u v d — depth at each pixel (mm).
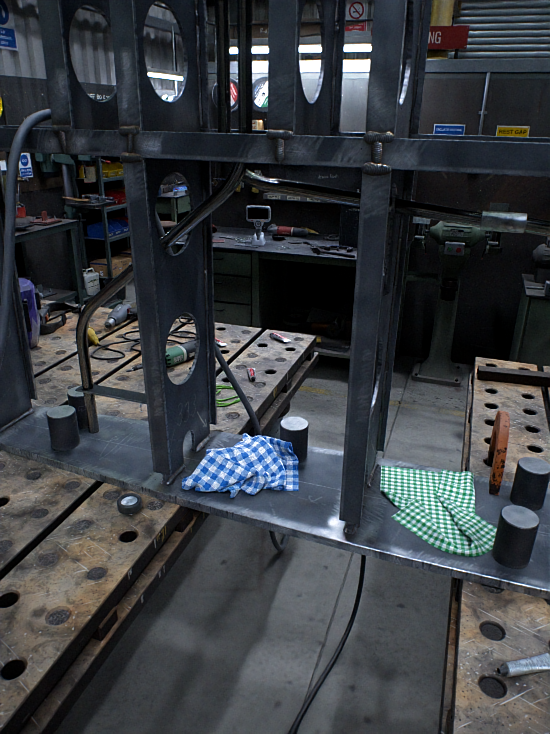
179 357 2252
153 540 1339
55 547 1306
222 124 1226
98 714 1767
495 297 4098
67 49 1157
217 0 1134
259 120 4051
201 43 1307
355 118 3939
